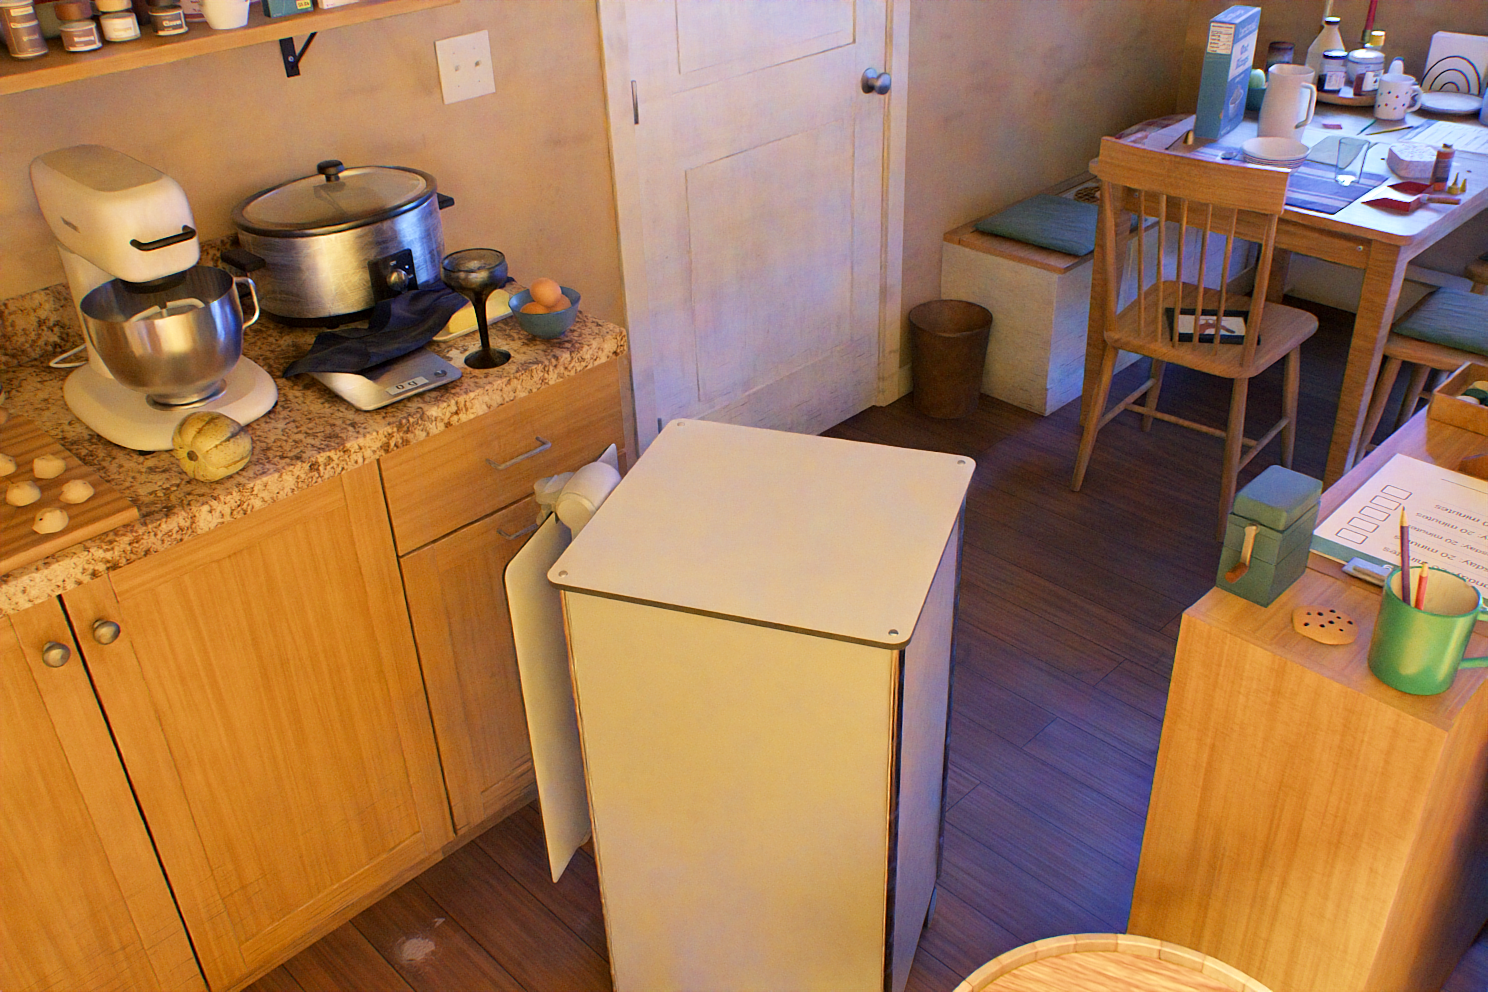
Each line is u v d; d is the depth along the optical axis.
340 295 2.088
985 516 3.287
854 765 1.605
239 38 1.851
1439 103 3.556
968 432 3.655
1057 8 3.725
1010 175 3.858
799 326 3.433
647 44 2.745
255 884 2.013
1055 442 3.590
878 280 3.593
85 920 1.823
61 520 1.602
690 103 2.887
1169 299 3.275
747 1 2.904
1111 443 3.575
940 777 2.045
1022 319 3.638
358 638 1.984
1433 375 3.561
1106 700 2.684
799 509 1.709
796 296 3.381
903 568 1.587
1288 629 1.390
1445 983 2.084
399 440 1.868
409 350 2.003
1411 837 1.323
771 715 1.608
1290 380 3.244
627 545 1.651
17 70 1.691
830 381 3.604
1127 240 3.376
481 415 1.989
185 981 1.976
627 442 3.124
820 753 1.613
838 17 3.124
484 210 2.604
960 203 3.731
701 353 3.205
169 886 2.035
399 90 2.382
